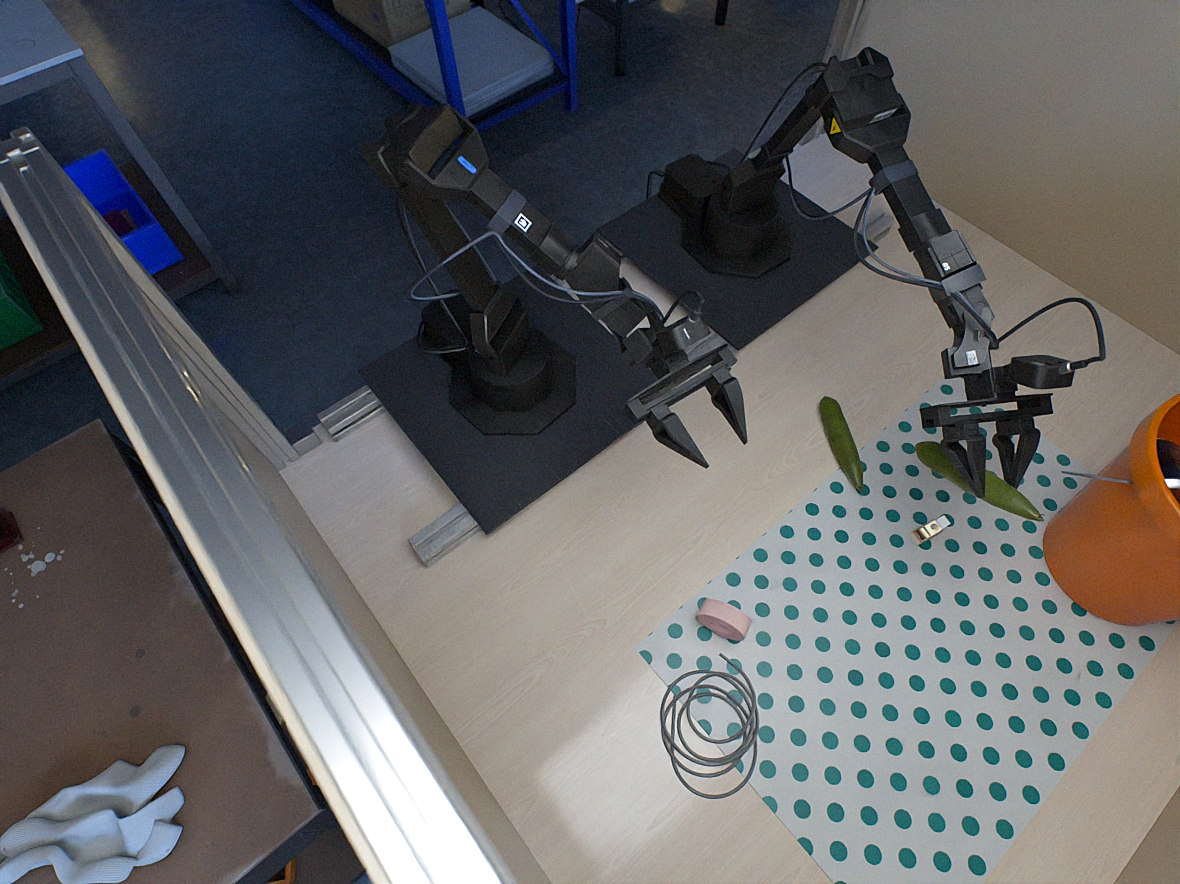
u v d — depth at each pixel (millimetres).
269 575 377
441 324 1060
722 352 791
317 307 2299
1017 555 963
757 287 1169
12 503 996
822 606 927
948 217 1322
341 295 2327
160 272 2197
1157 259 1091
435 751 641
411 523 996
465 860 300
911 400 1103
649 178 1339
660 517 999
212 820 786
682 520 997
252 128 2802
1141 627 910
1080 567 879
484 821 630
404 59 2653
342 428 1061
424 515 1002
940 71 1192
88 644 890
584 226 2494
